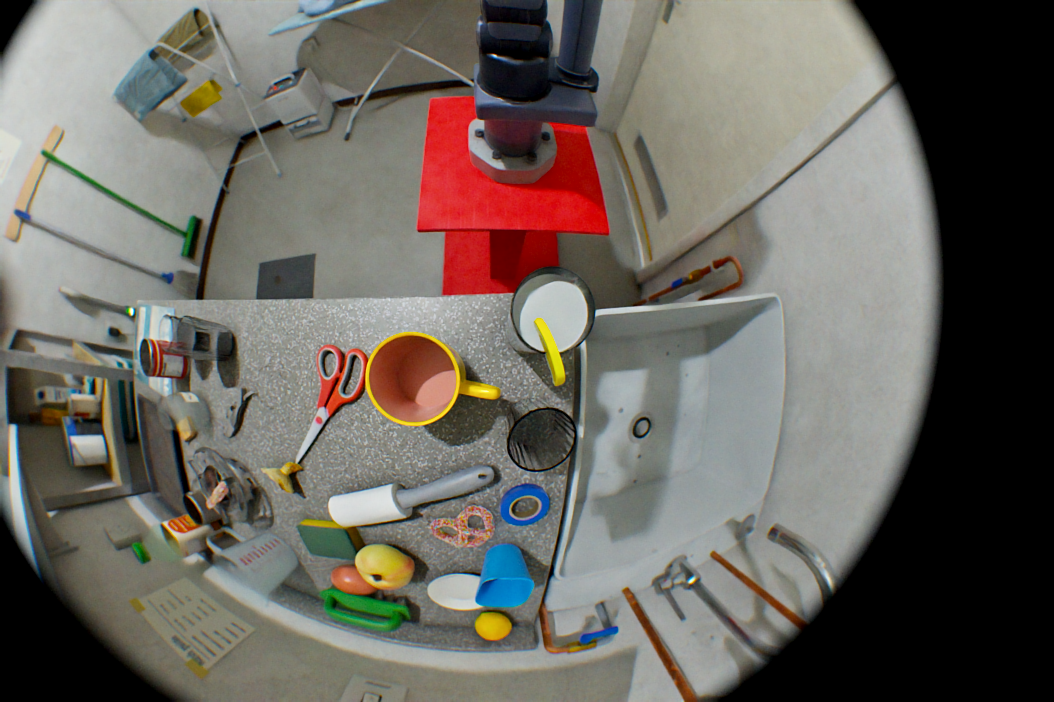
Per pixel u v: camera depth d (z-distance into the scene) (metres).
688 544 0.242
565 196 0.509
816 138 0.138
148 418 0.419
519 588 0.214
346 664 0.128
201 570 0.221
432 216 0.533
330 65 1.340
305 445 0.359
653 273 1.032
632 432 0.596
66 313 0.457
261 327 0.418
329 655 0.139
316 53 1.219
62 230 0.404
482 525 0.308
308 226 1.505
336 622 0.221
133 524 0.211
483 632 0.201
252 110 1.550
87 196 0.548
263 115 1.635
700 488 0.397
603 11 0.815
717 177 0.618
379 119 1.620
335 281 1.405
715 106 0.506
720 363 0.532
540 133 0.456
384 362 0.311
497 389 0.276
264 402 0.389
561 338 0.231
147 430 0.411
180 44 0.680
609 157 1.363
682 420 0.570
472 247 1.334
